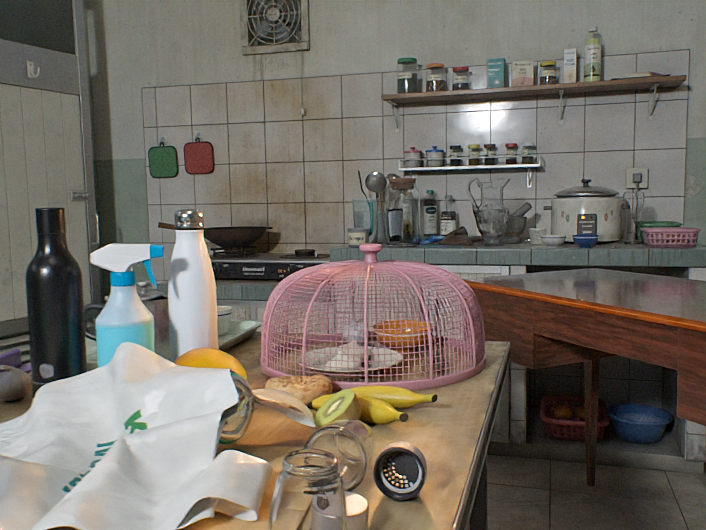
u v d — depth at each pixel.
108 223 3.719
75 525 0.536
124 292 0.930
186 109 3.519
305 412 0.781
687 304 1.618
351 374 1.048
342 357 1.060
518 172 3.100
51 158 3.143
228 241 3.099
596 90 2.924
